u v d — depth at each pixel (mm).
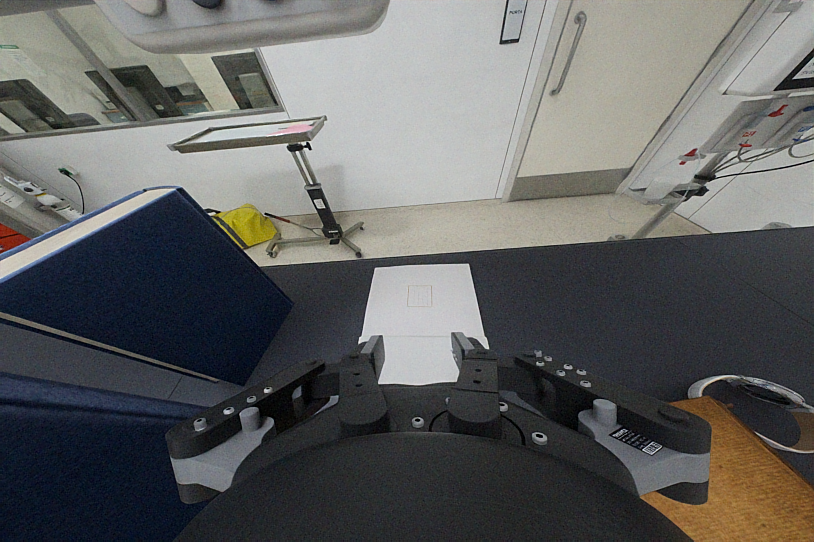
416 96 1544
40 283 144
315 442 62
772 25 463
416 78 1468
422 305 357
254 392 89
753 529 157
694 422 60
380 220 2193
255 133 1228
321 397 111
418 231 2008
